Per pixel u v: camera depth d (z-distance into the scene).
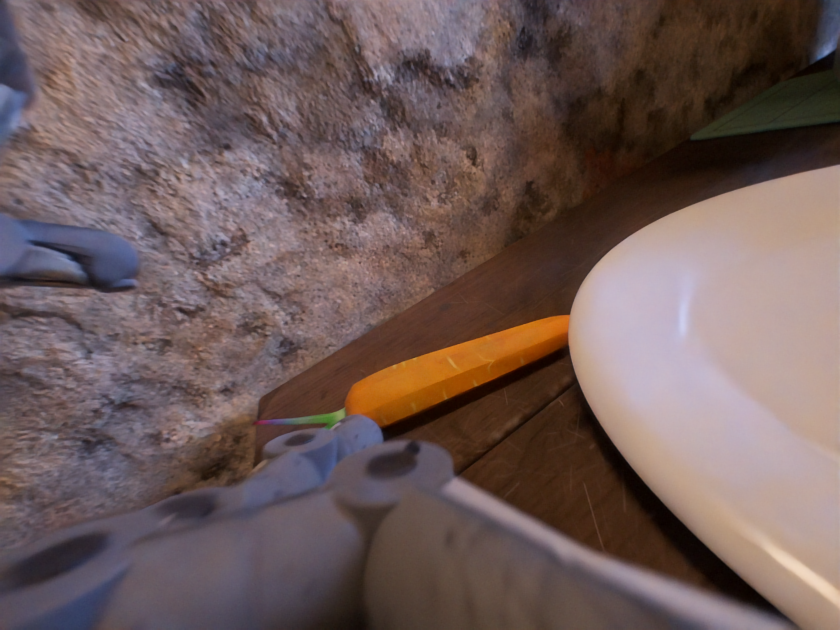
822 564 0.062
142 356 0.225
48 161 0.173
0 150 0.085
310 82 0.218
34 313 0.190
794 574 0.063
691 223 0.188
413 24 0.230
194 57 0.188
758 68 0.424
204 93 0.196
